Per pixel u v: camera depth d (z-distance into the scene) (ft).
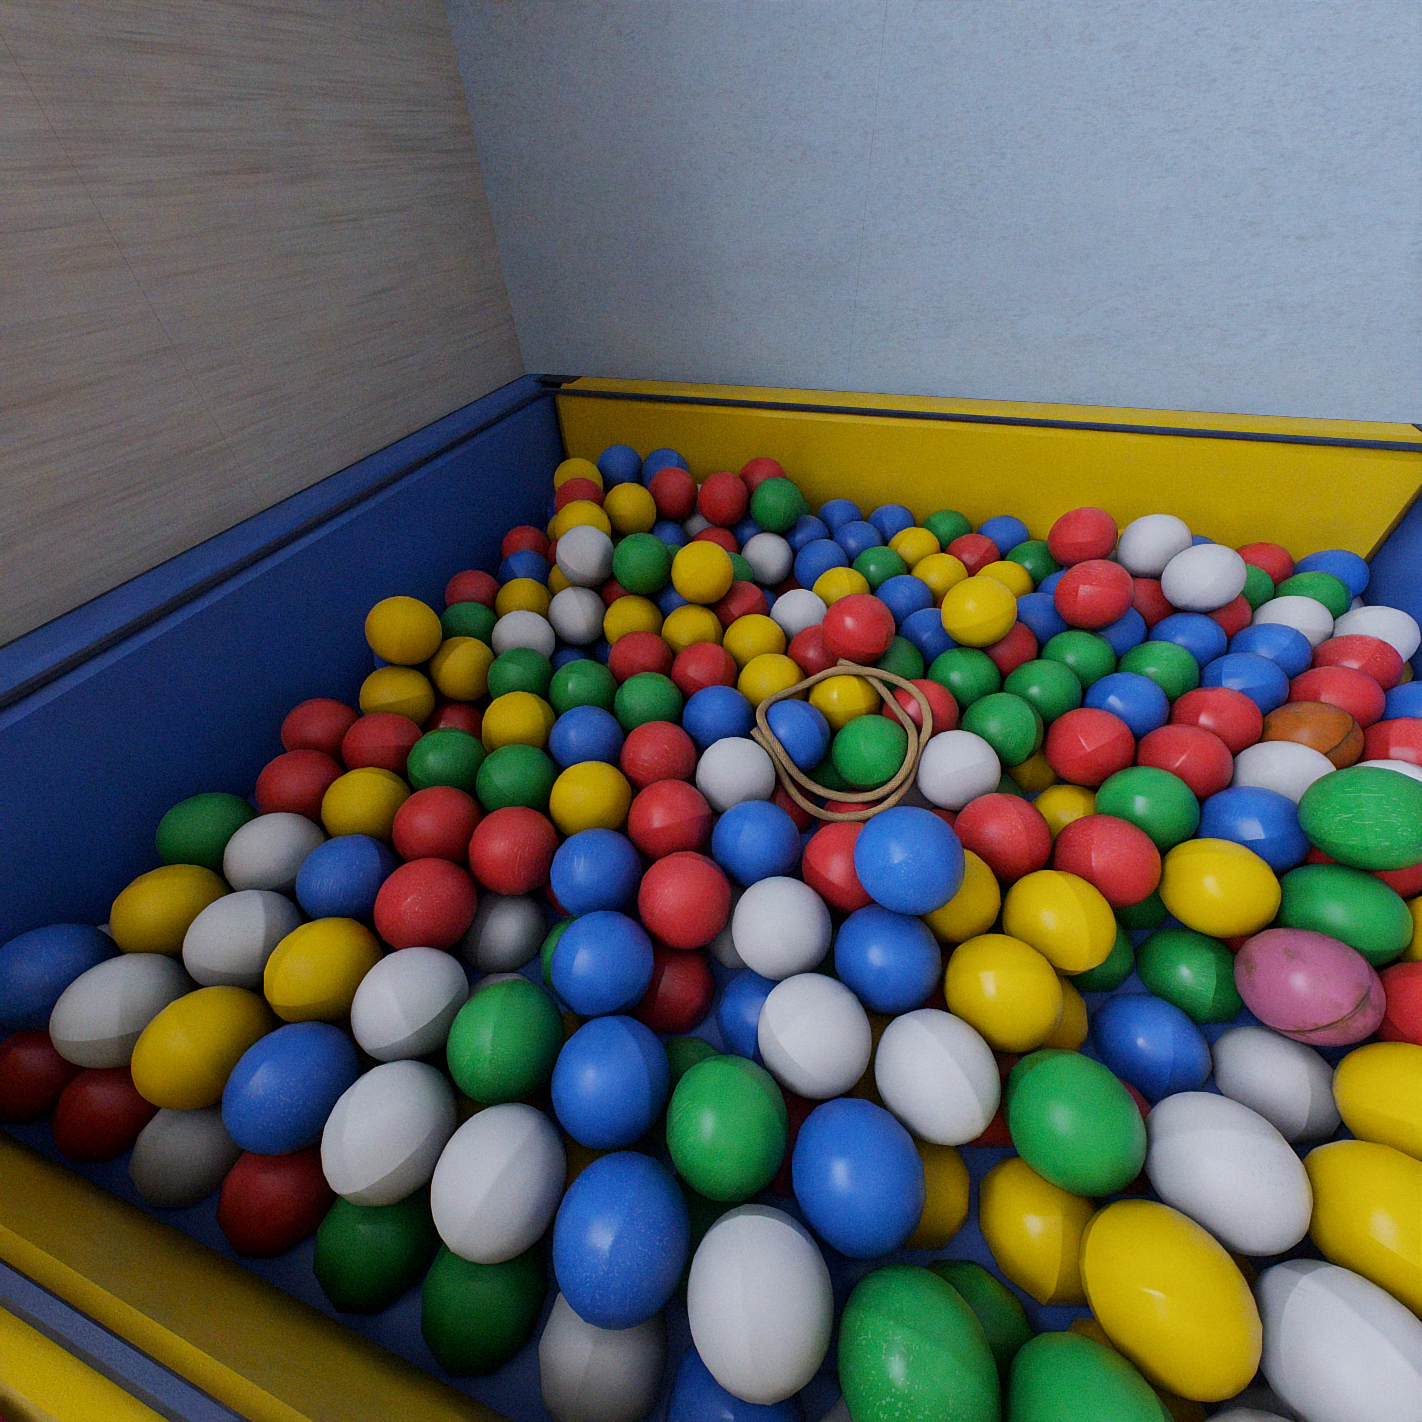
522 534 2.889
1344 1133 1.348
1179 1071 1.360
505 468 3.151
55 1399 0.645
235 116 2.022
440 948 1.543
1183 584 2.192
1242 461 2.556
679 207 2.877
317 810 1.850
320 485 2.426
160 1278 0.911
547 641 2.397
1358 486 2.487
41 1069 1.446
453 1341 1.088
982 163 2.460
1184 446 2.586
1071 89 2.260
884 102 2.436
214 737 2.027
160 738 1.874
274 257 2.219
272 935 1.495
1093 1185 1.096
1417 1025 1.266
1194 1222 1.033
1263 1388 1.054
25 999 1.388
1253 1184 1.034
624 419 3.301
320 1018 1.398
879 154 2.539
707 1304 0.970
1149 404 2.794
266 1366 0.766
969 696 2.068
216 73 1.951
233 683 2.052
